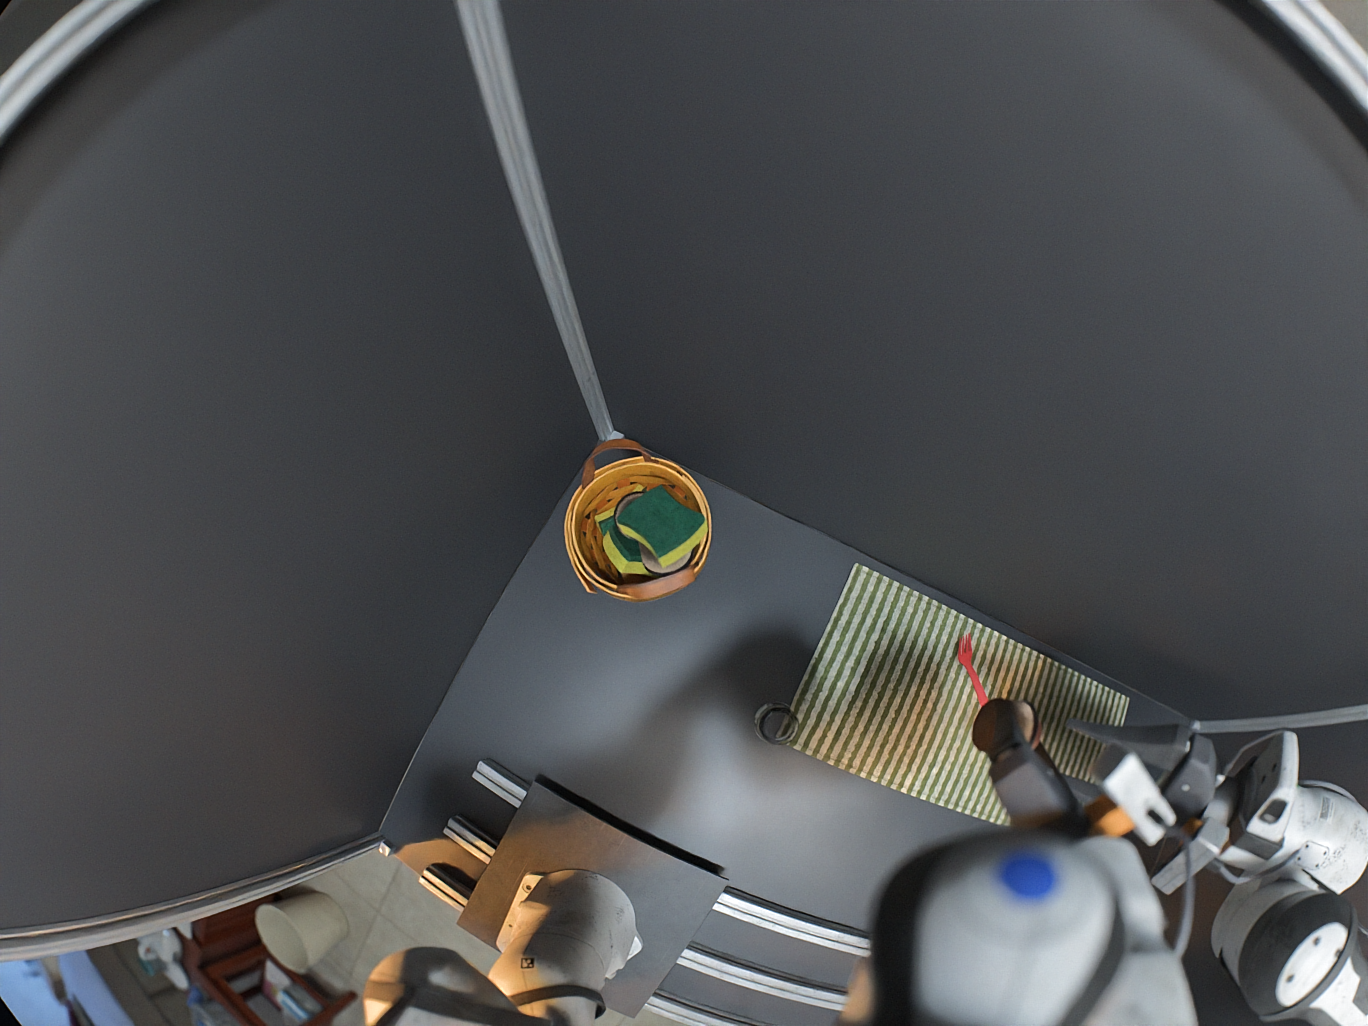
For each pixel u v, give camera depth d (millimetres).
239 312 170
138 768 141
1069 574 450
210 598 209
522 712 607
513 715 605
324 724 364
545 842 512
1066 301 215
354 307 250
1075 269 194
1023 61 117
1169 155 108
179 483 168
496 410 469
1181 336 177
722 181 267
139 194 78
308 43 107
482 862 522
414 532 423
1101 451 289
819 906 512
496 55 208
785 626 659
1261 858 123
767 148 231
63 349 71
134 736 142
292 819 327
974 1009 65
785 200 261
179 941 408
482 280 355
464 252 319
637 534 539
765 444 559
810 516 677
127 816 120
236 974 570
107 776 111
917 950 92
